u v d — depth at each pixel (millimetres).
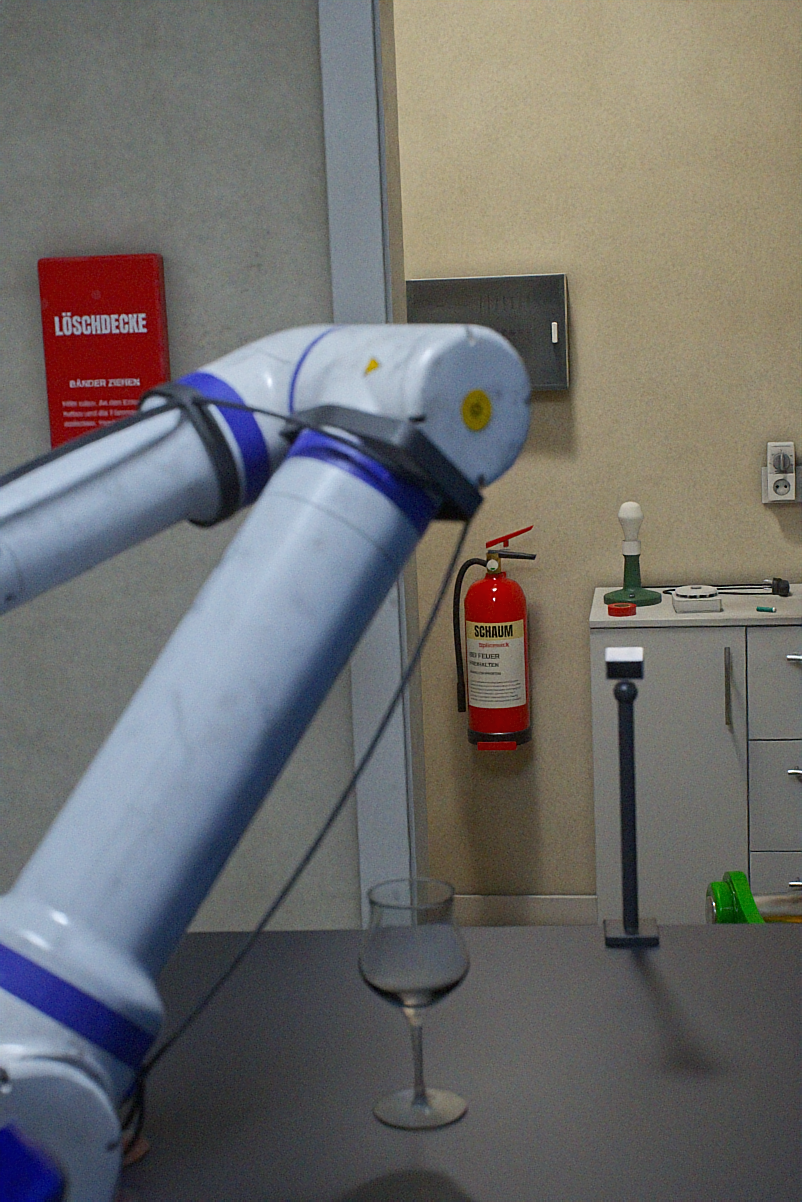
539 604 4635
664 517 4558
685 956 2160
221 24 2762
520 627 4509
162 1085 1883
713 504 4537
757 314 4446
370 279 2785
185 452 1463
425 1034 1976
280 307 2825
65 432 2860
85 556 1422
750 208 4405
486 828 4753
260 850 2982
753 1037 1936
